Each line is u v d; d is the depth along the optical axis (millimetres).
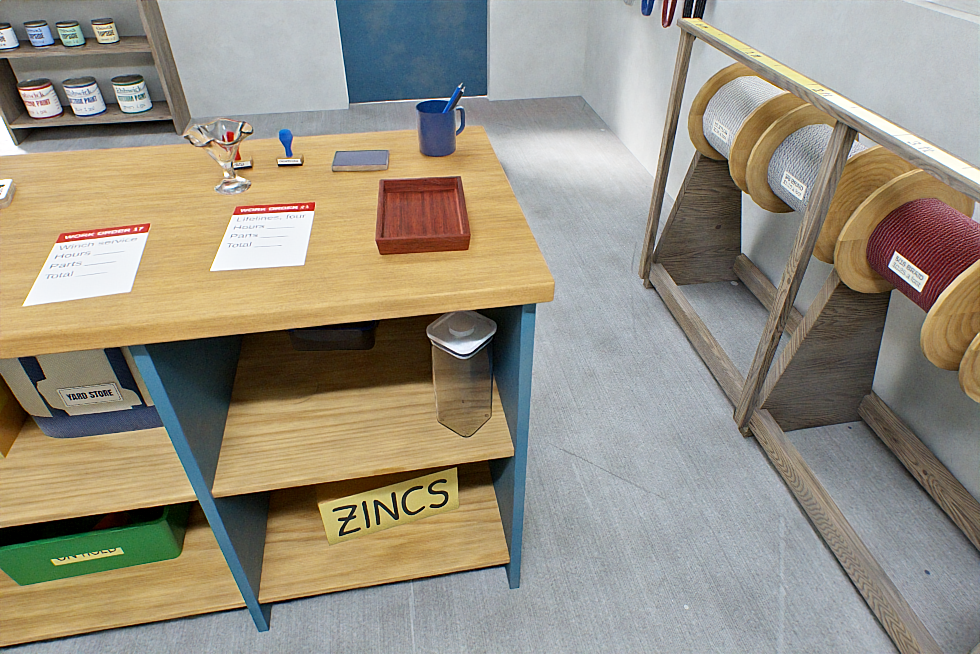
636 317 2386
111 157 1293
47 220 1084
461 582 1541
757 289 2392
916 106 1676
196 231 1056
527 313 1011
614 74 3746
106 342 869
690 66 2842
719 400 2039
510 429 1249
